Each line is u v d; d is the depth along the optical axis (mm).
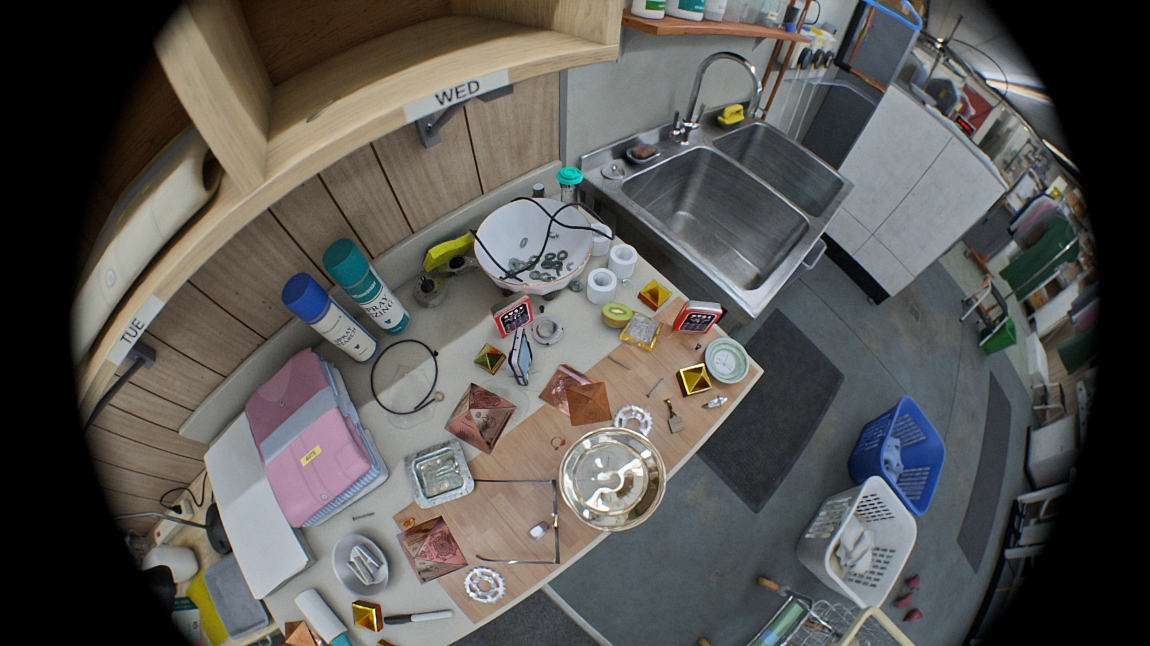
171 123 140
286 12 173
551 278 683
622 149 870
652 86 757
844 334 1689
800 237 868
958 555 887
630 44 596
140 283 89
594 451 459
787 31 662
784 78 1196
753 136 1188
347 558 387
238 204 119
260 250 380
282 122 168
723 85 951
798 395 1488
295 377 447
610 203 822
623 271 684
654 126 906
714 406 578
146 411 262
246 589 331
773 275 715
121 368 191
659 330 631
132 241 74
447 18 312
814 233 807
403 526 441
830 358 1605
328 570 373
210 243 114
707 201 1117
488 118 546
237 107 102
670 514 1219
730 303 693
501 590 403
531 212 704
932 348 1675
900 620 776
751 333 1659
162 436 312
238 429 428
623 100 738
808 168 1094
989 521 933
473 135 554
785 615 776
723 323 769
